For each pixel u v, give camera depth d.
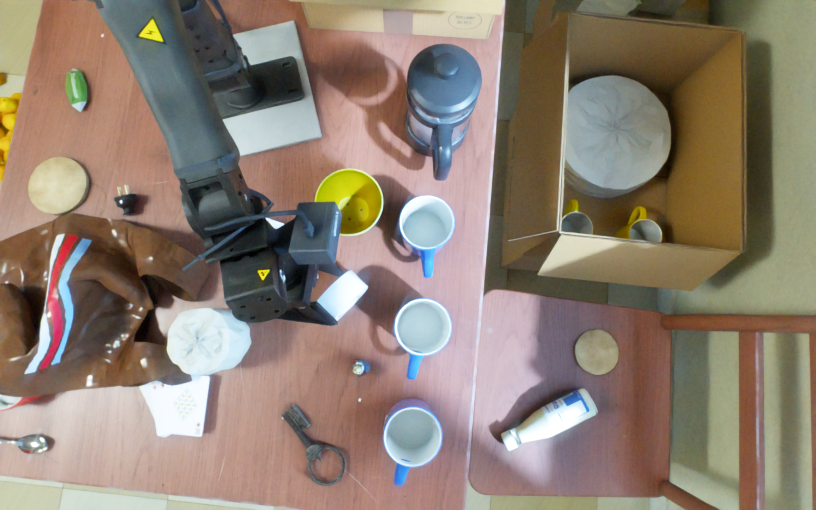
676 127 1.278
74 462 0.785
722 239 1.043
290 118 0.853
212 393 0.801
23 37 1.686
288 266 0.656
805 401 0.970
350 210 0.838
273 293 0.555
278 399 0.800
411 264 0.830
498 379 1.098
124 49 0.451
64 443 0.789
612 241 0.983
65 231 0.800
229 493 0.780
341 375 0.805
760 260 1.137
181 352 0.715
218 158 0.501
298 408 0.794
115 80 0.873
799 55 1.073
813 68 1.030
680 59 1.171
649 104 1.233
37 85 0.871
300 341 0.812
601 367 1.097
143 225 0.838
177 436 0.791
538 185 1.060
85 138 0.858
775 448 1.034
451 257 0.832
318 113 0.865
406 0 0.708
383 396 0.801
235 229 0.575
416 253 0.803
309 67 0.877
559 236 0.991
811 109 1.026
